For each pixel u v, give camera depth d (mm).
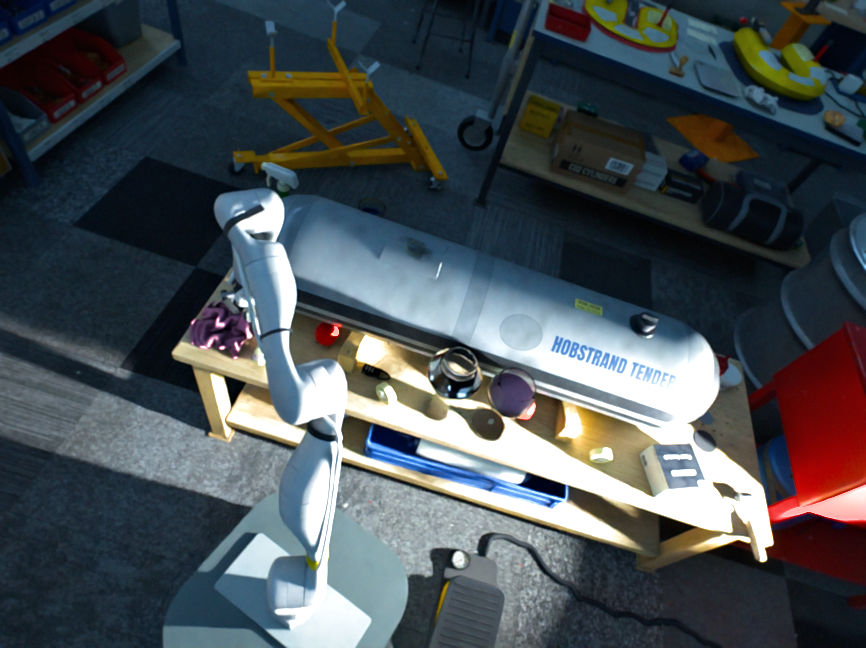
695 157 2860
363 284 1176
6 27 1777
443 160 2857
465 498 1669
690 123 3846
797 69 2263
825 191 3776
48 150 2206
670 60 2143
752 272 2964
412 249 1207
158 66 2717
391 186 2623
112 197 2146
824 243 2795
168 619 1139
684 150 2981
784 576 1901
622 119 3649
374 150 2617
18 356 1679
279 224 863
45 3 1900
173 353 1237
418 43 3557
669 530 1895
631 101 3848
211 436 1678
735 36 2337
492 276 1222
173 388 1744
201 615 1158
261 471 1659
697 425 1506
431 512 1718
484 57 3677
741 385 1645
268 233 880
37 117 2071
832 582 1936
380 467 1620
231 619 1168
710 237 2561
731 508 1371
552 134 2725
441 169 2601
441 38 3683
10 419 1565
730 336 2241
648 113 3803
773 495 1587
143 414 1671
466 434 1304
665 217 2536
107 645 1317
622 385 1227
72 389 1661
